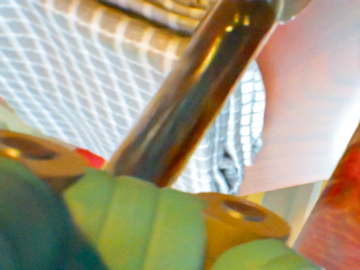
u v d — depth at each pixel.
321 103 0.337
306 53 0.301
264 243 0.065
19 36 0.289
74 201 0.061
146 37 0.244
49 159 0.064
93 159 0.658
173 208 0.065
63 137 0.389
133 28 0.245
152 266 0.063
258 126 0.373
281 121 0.382
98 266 0.062
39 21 0.273
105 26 0.247
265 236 0.066
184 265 0.064
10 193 0.052
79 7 0.250
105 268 0.062
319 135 0.372
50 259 0.058
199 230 0.065
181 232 0.064
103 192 0.063
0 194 0.051
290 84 0.336
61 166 0.063
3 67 0.317
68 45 0.273
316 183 0.582
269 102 0.367
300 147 0.401
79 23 0.251
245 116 0.337
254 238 0.065
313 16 0.273
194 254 0.064
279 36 0.300
